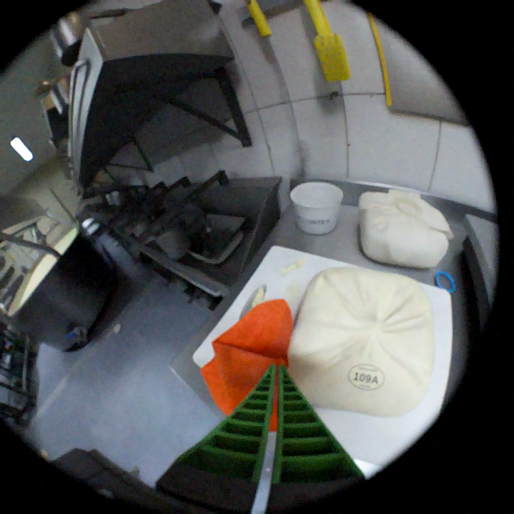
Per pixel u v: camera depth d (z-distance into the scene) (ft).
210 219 2.285
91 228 13.542
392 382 0.241
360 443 0.216
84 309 4.602
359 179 1.150
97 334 4.868
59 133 2.302
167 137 2.278
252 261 1.282
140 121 1.724
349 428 0.293
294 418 0.166
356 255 0.942
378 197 0.849
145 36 0.379
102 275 5.815
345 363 0.372
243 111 1.371
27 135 4.386
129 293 6.021
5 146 3.389
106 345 4.378
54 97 0.746
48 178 10.216
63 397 2.907
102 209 8.655
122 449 1.718
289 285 0.942
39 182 9.632
